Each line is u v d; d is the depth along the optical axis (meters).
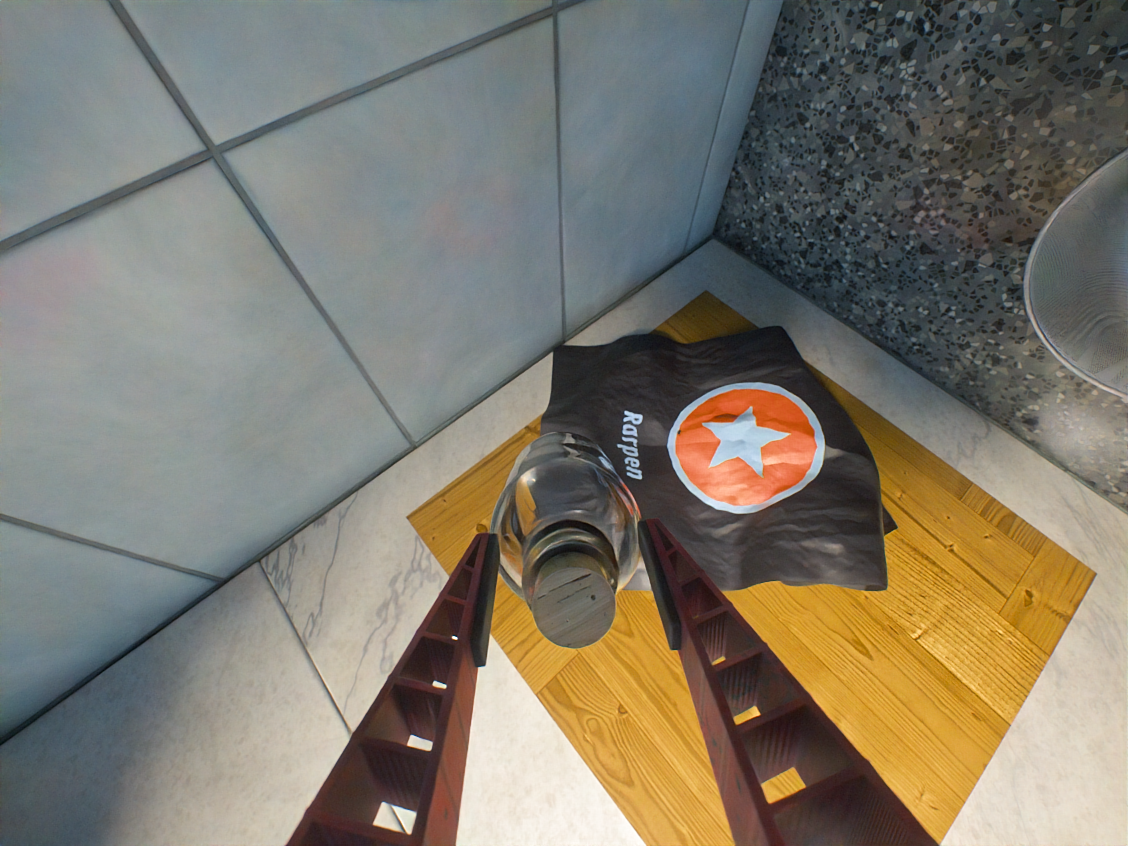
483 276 0.372
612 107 0.343
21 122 0.160
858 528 0.358
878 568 0.340
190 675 0.370
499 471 0.449
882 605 0.382
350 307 0.307
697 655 0.073
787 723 0.063
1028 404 0.429
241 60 0.189
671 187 0.466
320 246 0.265
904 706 0.347
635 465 0.437
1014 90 0.316
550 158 0.336
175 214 0.209
